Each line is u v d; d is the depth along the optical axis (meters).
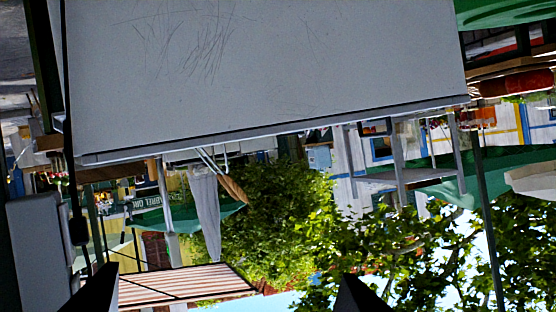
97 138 1.033
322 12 1.115
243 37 1.085
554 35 2.651
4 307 0.952
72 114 1.026
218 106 1.074
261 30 1.092
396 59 1.142
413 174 4.873
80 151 1.027
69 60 1.026
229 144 2.411
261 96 1.090
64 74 1.002
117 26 1.043
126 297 6.256
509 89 2.982
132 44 1.047
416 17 1.151
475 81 3.214
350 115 1.122
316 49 1.111
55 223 0.939
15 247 0.927
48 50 1.891
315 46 1.111
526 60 2.821
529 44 2.860
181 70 1.063
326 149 7.214
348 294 0.095
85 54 1.032
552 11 1.585
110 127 1.037
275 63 1.096
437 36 1.159
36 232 0.933
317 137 7.617
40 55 1.923
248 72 1.086
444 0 1.163
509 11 1.424
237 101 1.081
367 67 1.130
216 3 1.077
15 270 0.956
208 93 1.071
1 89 7.305
